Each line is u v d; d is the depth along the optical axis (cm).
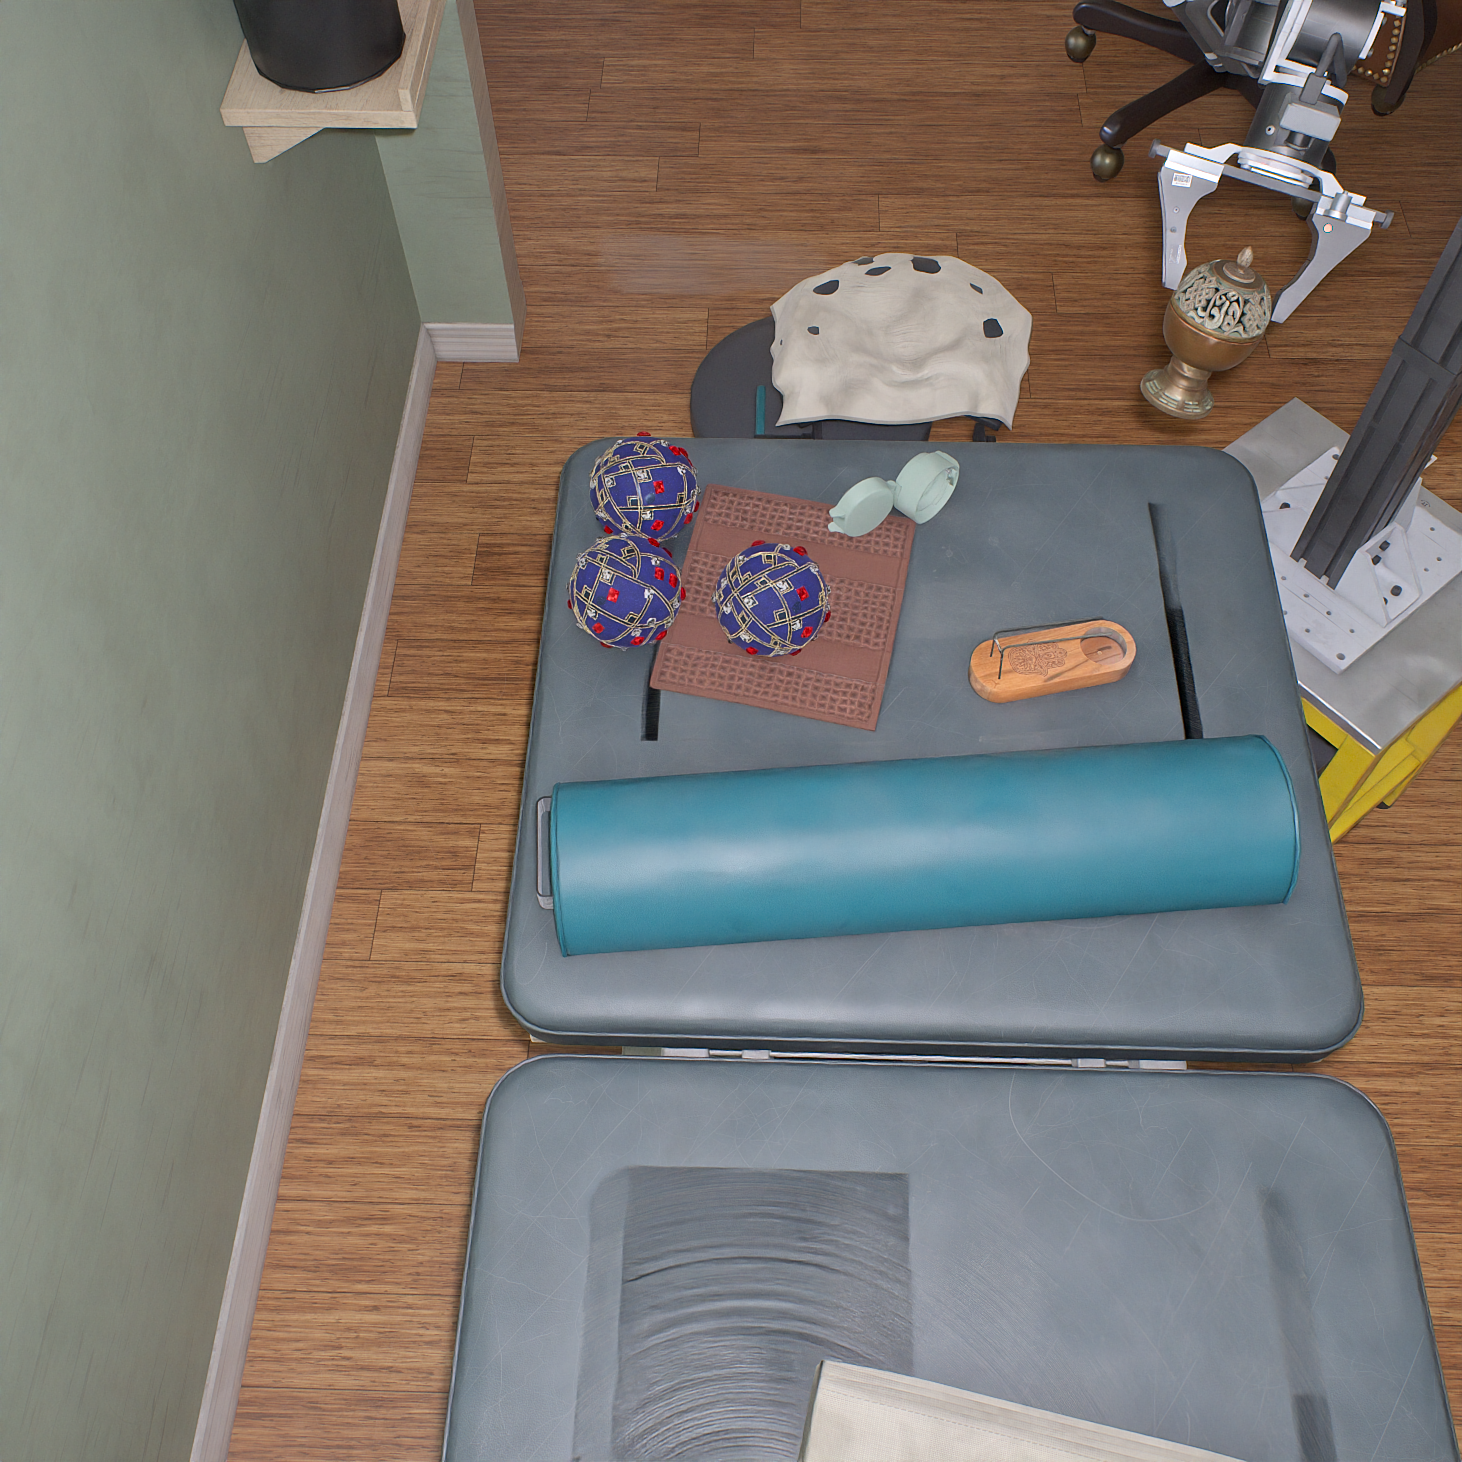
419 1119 173.8
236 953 158.3
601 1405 100.5
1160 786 116.7
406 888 189.9
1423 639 151.8
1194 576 137.9
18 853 111.6
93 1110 125.1
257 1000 165.2
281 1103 170.6
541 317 245.9
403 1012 180.9
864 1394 97.2
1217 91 276.7
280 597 170.2
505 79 280.7
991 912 117.1
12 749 110.4
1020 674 129.7
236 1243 159.4
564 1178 108.7
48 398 114.8
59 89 115.5
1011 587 137.4
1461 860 190.6
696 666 132.6
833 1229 112.9
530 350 241.8
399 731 202.6
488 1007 181.1
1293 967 117.1
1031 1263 105.2
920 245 254.6
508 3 293.9
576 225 258.1
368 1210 168.2
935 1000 116.0
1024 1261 105.3
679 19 290.5
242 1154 161.4
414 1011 180.9
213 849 151.1
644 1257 105.6
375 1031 179.6
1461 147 267.3
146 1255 136.6
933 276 161.2
